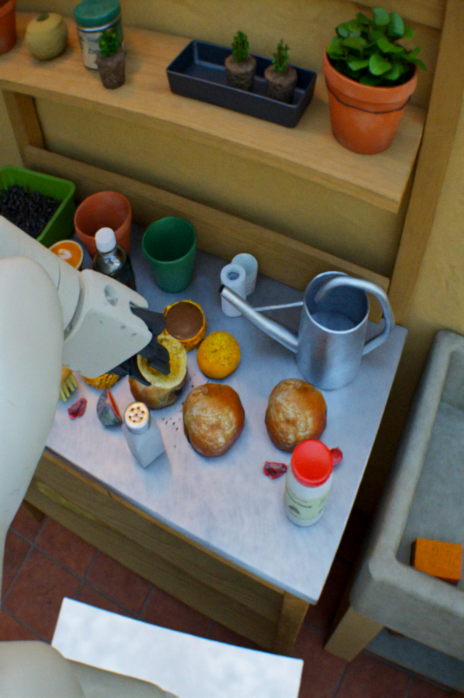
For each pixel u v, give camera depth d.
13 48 0.891
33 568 1.655
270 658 0.876
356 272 0.951
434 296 0.990
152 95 0.778
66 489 1.252
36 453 0.391
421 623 0.844
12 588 1.622
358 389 0.943
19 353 0.382
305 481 0.727
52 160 1.146
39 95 0.828
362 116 0.641
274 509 0.847
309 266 0.994
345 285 0.833
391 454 1.409
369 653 1.487
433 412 0.930
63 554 1.677
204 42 0.784
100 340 0.595
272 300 1.044
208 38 0.856
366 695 1.426
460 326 1.004
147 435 0.841
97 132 1.136
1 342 0.374
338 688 1.444
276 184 1.005
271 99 0.701
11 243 0.482
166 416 0.935
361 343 0.892
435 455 1.051
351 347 0.872
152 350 0.661
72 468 1.009
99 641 0.900
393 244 0.961
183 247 1.067
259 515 0.843
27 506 1.630
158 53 0.838
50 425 0.405
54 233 1.083
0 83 0.849
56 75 0.828
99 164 1.204
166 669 0.874
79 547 1.688
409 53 0.609
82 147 1.192
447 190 0.829
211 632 1.547
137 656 0.886
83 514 1.510
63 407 0.951
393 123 0.656
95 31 0.767
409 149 0.698
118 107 0.770
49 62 0.851
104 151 1.167
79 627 0.912
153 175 1.147
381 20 0.601
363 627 1.183
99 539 1.498
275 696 0.843
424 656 1.296
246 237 1.024
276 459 0.888
